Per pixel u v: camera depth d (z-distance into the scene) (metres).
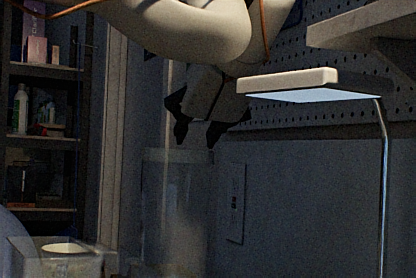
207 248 1.489
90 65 3.129
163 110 1.857
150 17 0.676
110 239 2.729
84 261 1.006
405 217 0.810
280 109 1.129
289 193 1.102
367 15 0.580
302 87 0.647
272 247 1.154
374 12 0.570
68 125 3.631
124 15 0.684
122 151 2.747
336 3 0.973
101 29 2.929
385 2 0.556
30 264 1.486
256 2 0.763
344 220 0.938
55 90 4.450
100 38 2.943
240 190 1.291
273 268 1.146
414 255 0.792
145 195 2.342
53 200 3.545
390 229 0.837
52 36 4.830
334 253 0.959
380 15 0.561
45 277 1.006
